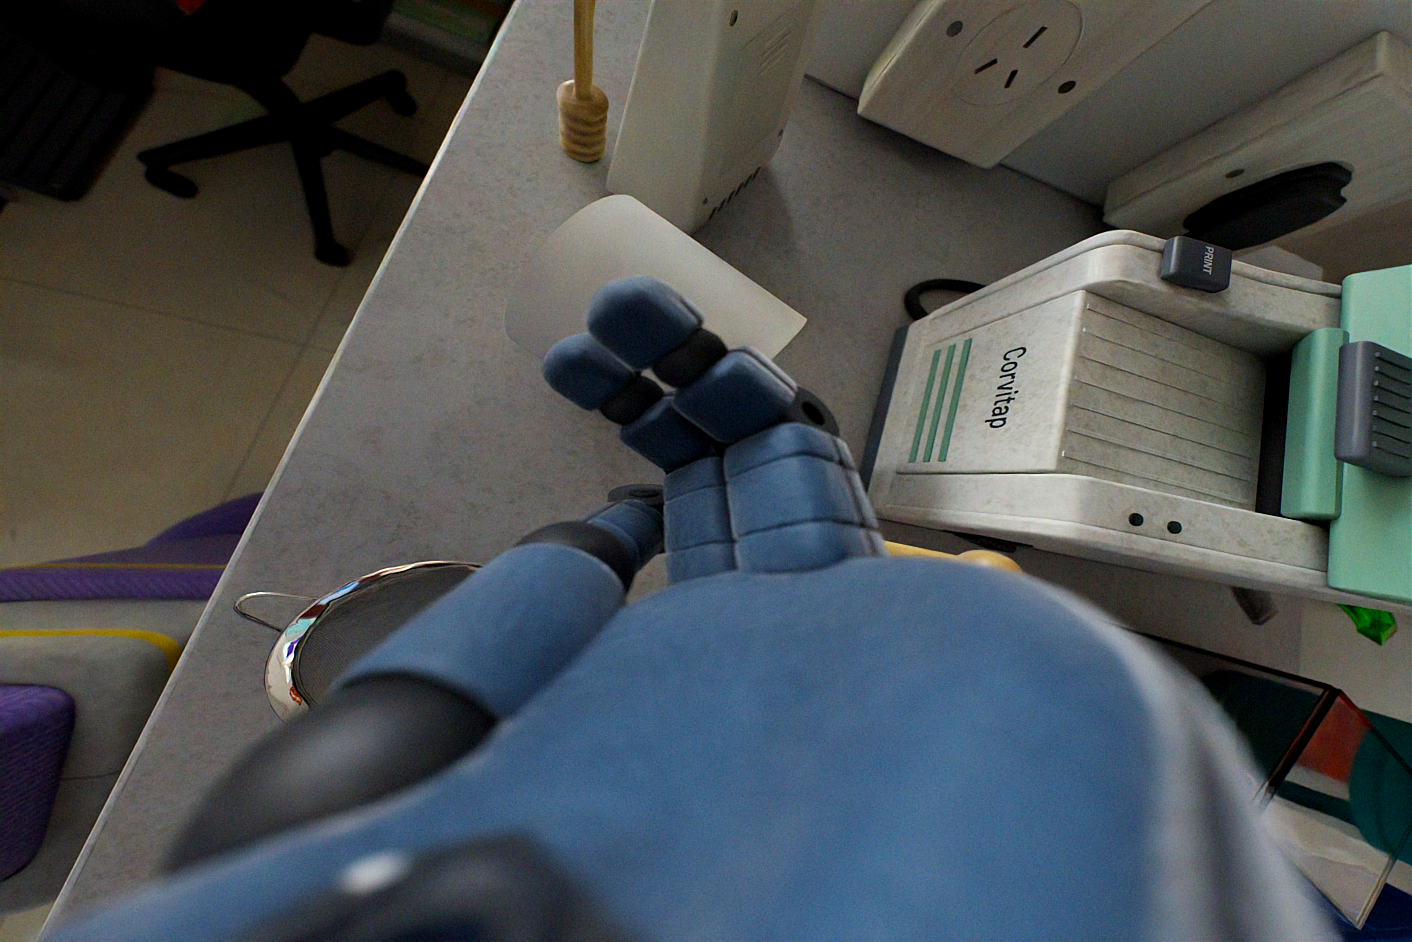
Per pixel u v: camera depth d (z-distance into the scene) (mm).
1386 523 104
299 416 861
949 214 229
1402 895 199
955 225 229
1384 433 99
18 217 785
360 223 923
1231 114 194
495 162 173
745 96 137
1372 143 172
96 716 319
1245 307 123
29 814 296
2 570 411
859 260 212
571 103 156
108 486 778
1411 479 104
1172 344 130
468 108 172
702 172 152
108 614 384
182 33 470
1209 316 126
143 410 801
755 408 67
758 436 69
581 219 104
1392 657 826
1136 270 119
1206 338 134
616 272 106
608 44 190
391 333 157
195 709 133
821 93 216
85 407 781
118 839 126
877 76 188
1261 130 181
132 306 813
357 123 942
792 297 200
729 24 108
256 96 790
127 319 809
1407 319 112
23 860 299
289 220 891
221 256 855
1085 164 231
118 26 463
